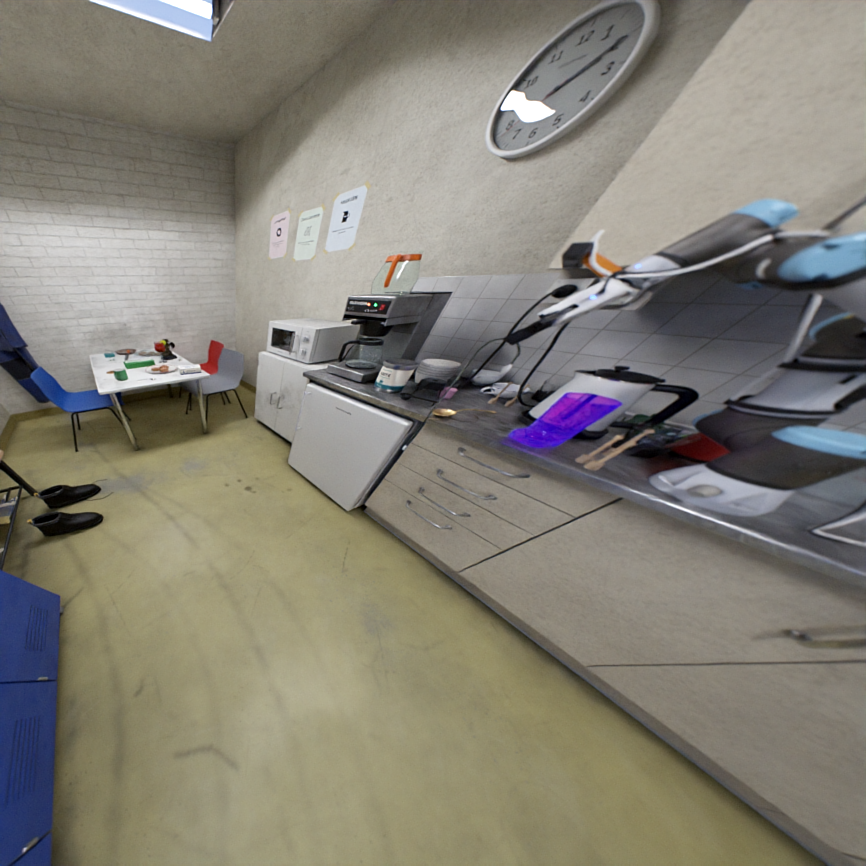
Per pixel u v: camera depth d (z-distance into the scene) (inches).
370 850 22.95
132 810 24.97
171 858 22.83
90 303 84.22
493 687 31.92
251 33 41.02
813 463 15.96
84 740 28.91
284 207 66.75
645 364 30.43
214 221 83.51
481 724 29.29
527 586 31.89
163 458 75.96
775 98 16.60
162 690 32.34
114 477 68.85
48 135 59.22
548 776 26.14
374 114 43.77
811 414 17.20
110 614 40.00
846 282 12.75
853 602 16.15
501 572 33.96
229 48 43.53
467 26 32.51
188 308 98.48
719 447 22.60
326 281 64.15
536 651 34.89
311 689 32.12
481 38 31.96
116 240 76.48
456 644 35.75
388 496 45.95
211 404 109.59
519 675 32.83
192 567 46.38
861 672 16.72
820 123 15.91
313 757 27.52
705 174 19.10
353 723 29.57
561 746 27.79
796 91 16.11
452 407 35.57
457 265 41.81
